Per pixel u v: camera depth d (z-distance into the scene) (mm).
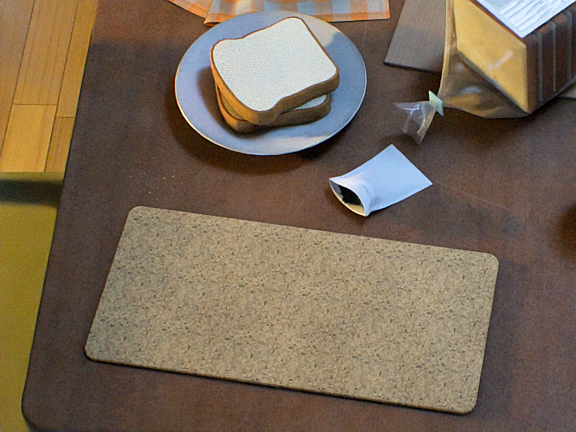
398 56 1902
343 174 1808
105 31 1931
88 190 1796
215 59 1841
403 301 1706
